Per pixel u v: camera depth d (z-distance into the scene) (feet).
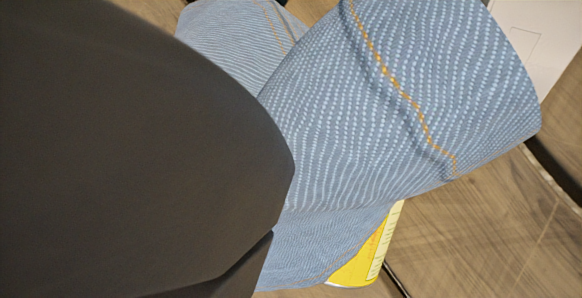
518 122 0.210
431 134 0.206
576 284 0.751
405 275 0.873
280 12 0.466
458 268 0.826
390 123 0.204
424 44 0.191
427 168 0.228
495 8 0.471
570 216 0.736
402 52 0.195
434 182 0.251
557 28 0.449
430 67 0.191
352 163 0.220
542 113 0.729
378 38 0.203
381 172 0.225
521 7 0.465
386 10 0.206
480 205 0.794
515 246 0.777
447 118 0.200
